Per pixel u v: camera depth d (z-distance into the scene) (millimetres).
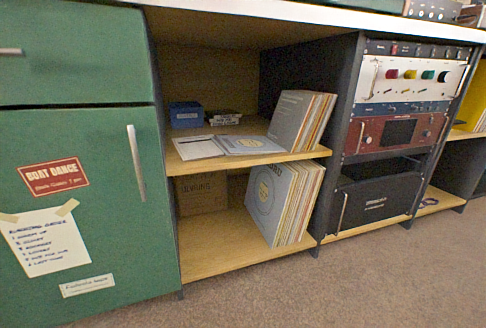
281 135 709
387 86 656
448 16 676
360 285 747
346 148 697
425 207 1050
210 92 1100
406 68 654
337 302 690
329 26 503
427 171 895
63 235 466
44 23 332
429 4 635
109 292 563
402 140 771
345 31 558
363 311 666
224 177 933
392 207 926
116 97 401
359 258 857
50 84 362
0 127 362
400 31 538
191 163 563
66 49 352
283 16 431
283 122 713
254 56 1105
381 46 593
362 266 821
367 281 762
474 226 1057
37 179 409
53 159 405
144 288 597
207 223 910
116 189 467
